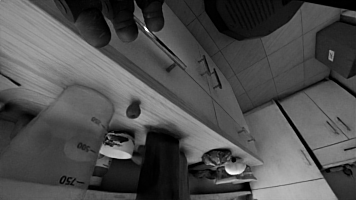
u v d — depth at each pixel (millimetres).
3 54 117
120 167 415
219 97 513
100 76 150
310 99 1148
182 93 258
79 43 116
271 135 1196
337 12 699
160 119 228
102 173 303
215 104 414
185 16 766
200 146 342
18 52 117
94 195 252
